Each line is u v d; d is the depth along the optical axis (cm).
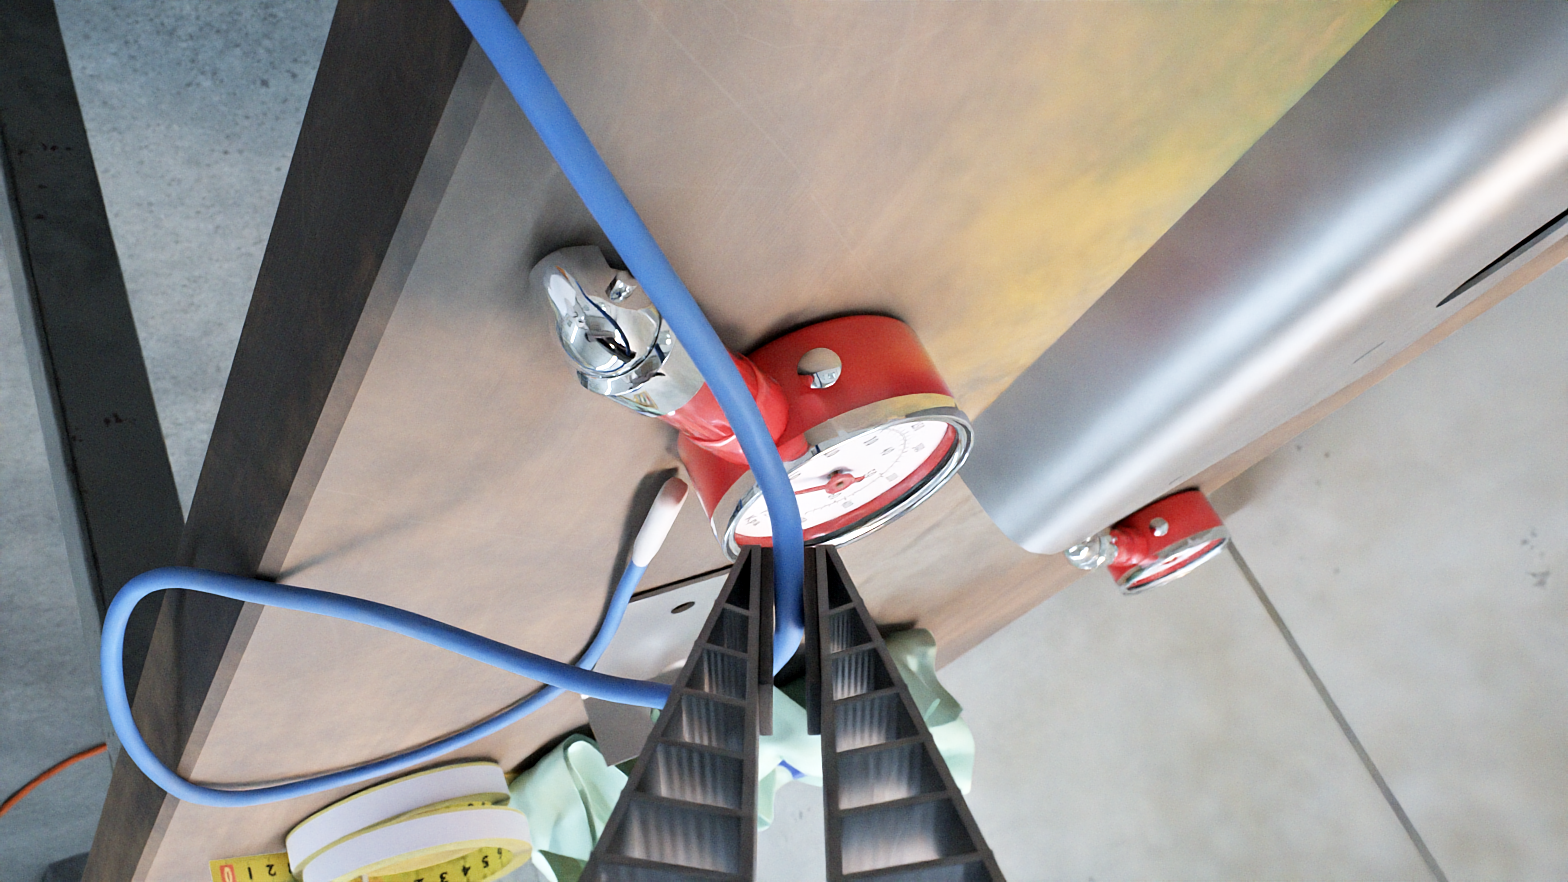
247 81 108.6
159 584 25.0
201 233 123.3
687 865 14.8
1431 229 23.0
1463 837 54.3
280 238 20.3
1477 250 25.0
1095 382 29.7
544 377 21.0
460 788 42.5
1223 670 63.0
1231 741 63.1
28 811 252.8
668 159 16.9
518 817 43.7
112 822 42.5
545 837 48.8
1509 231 25.5
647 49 14.8
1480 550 52.5
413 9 15.1
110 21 97.6
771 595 17.7
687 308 15.0
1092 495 31.5
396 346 18.2
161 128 109.3
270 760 34.1
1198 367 27.4
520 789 48.3
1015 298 26.9
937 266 23.7
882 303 24.2
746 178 18.2
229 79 107.6
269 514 22.6
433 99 14.9
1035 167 21.7
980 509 43.0
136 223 118.3
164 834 36.2
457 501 24.0
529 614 32.2
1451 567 53.5
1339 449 57.0
